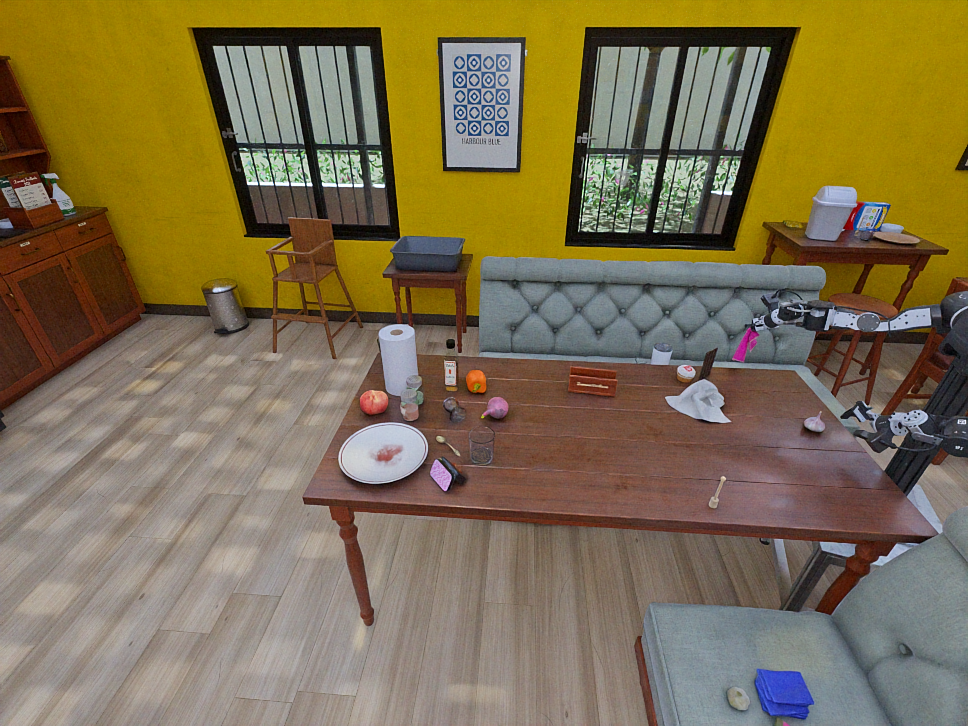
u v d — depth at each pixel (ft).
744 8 8.596
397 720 4.958
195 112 10.234
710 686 3.991
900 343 11.829
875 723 3.781
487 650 5.558
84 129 10.598
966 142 9.443
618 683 5.264
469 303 12.162
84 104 10.319
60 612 5.924
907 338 11.738
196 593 6.145
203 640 5.642
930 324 4.574
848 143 9.608
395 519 7.163
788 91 9.216
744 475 4.586
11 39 9.758
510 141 10.003
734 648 4.267
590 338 8.497
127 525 7.051
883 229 9.735
